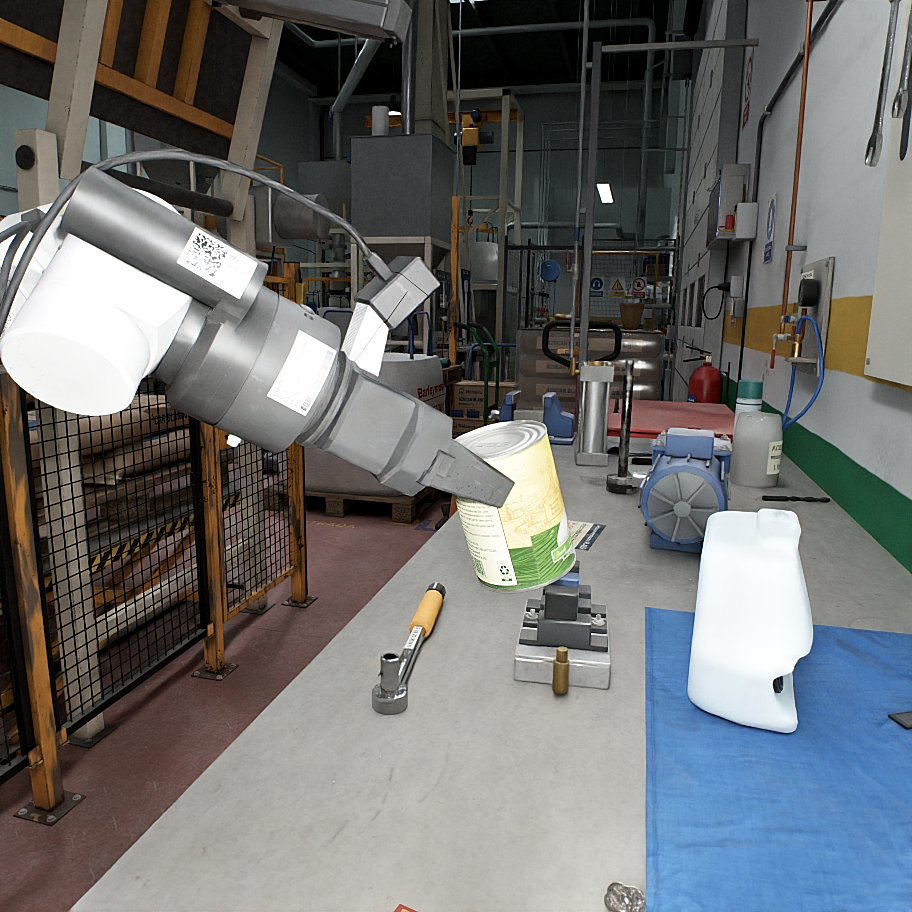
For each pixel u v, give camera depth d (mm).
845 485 1344
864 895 422
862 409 1271
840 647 760
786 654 575
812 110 1800
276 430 407
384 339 439
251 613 2984
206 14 2316
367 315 430
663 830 480
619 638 778
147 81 2174
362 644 751
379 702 617
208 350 374
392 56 19382
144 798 1820
